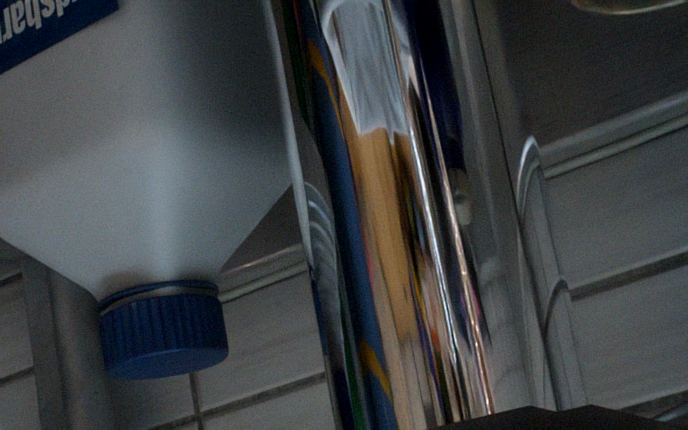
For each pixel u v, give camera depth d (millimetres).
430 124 471
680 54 604
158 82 552
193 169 559
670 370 617
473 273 460
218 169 567
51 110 572
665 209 626
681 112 615
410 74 475
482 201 468
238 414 751
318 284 484
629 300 631
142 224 565
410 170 468
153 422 785
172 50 558
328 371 482
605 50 624
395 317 460
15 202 583
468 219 465
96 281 588
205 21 573
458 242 462
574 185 652
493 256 463
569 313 479
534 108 641
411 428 452
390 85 475
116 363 572
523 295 464
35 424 837
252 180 581
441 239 462
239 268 731
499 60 490
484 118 477
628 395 627
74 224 576
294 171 498
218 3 582
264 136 580
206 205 571
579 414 89
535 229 476
